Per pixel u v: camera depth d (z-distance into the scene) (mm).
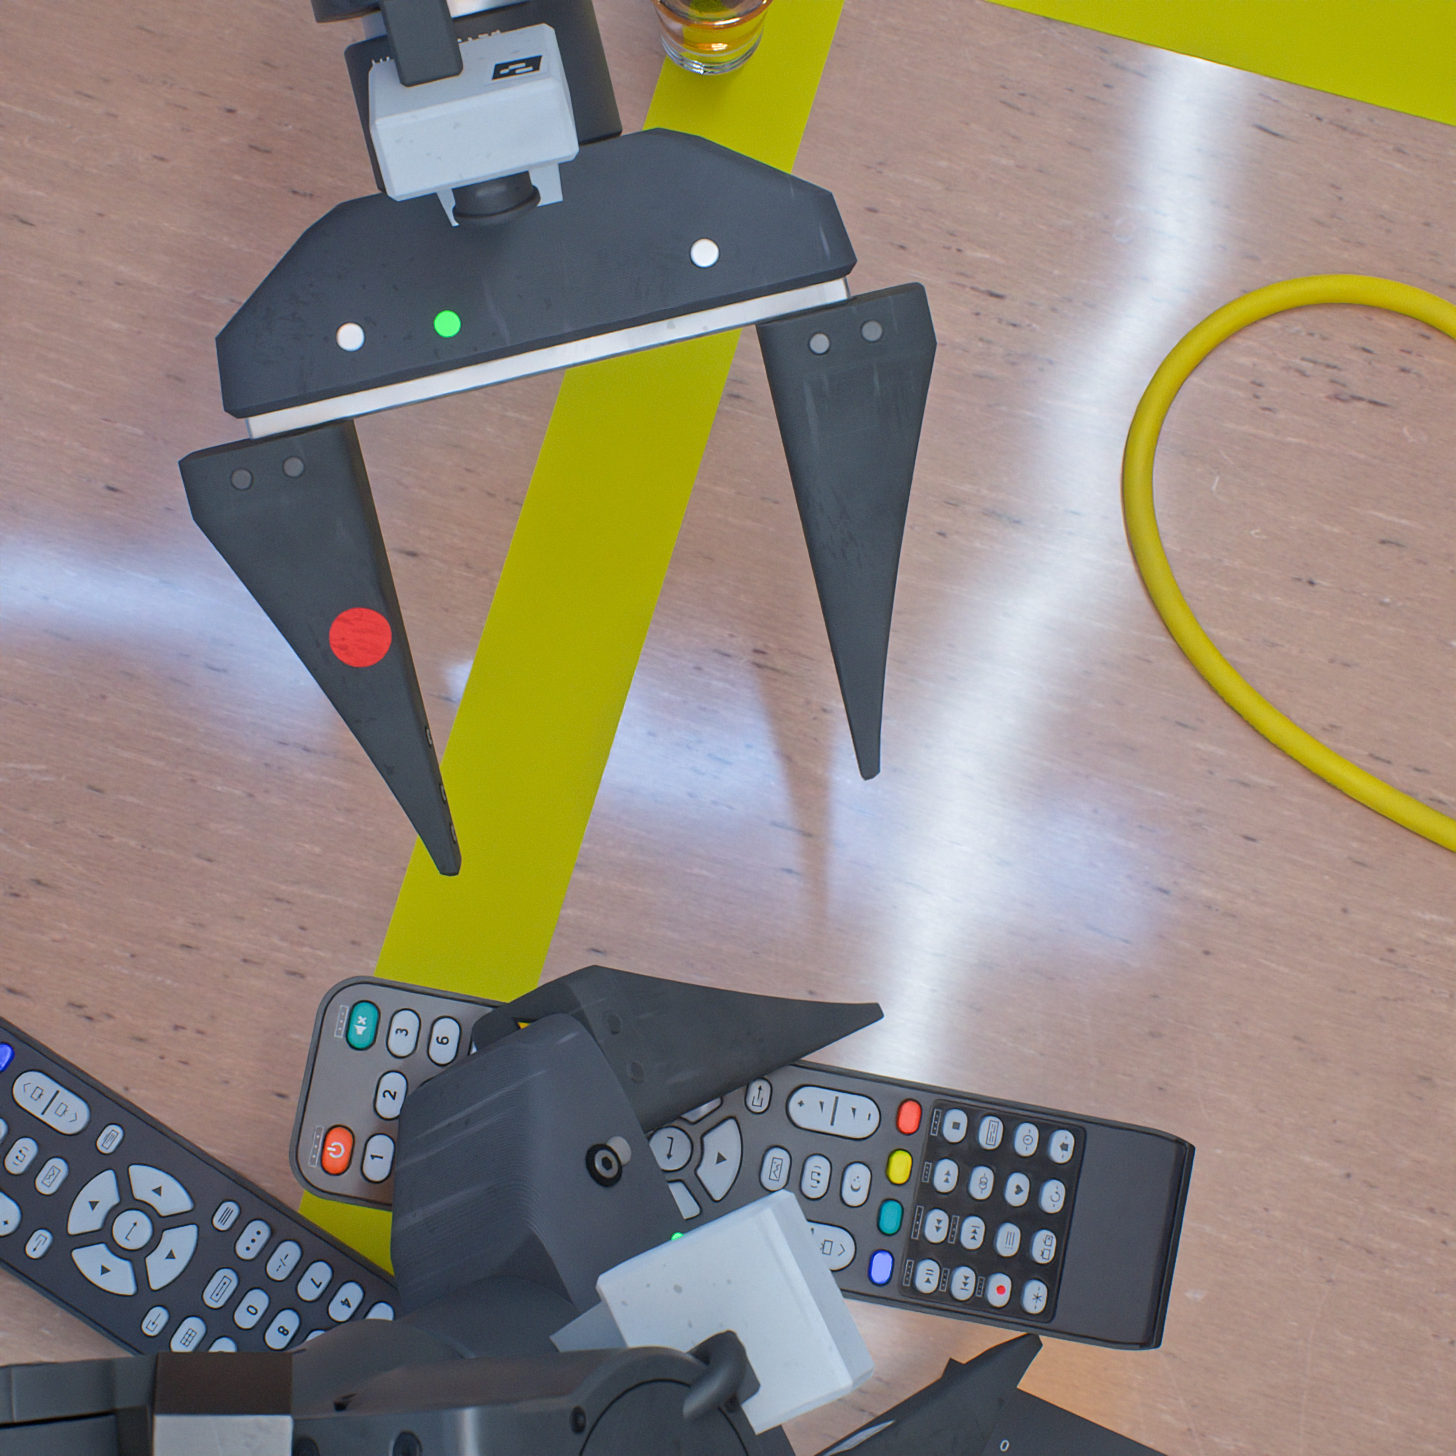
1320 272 957
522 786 937
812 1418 916
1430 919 934
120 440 949
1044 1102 927
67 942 932
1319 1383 918
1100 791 938
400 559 946
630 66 964
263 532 779
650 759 939
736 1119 815
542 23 757
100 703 940
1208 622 944
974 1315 816
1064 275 957
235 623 943
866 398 775
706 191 760
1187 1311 920
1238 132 962
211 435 950
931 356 775
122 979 930
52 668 941
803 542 947
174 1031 929
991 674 942
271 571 781
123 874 934
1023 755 939
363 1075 809
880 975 931
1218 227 958
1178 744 940
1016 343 954
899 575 946
